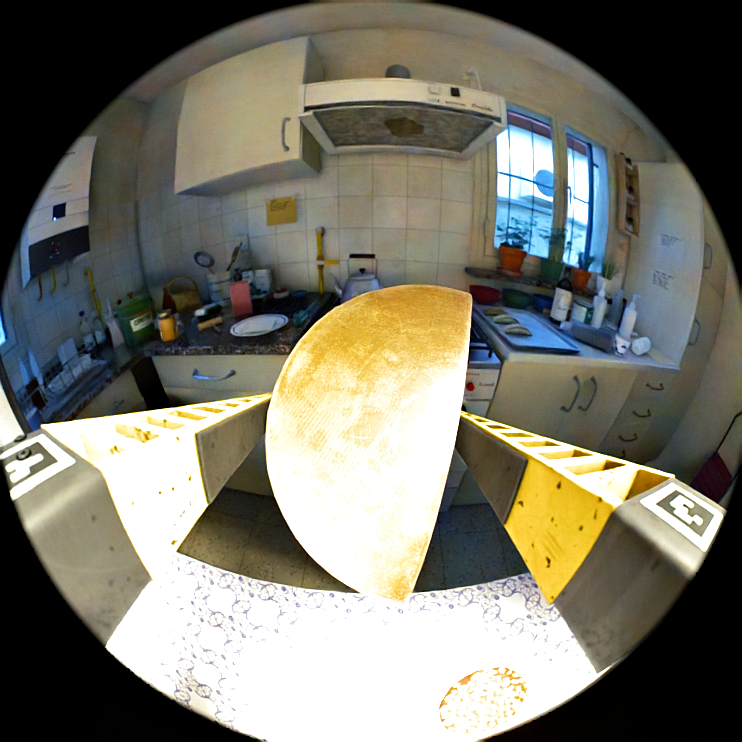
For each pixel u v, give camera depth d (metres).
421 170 0.855
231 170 0.620
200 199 0.900
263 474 1.001
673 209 0.384
